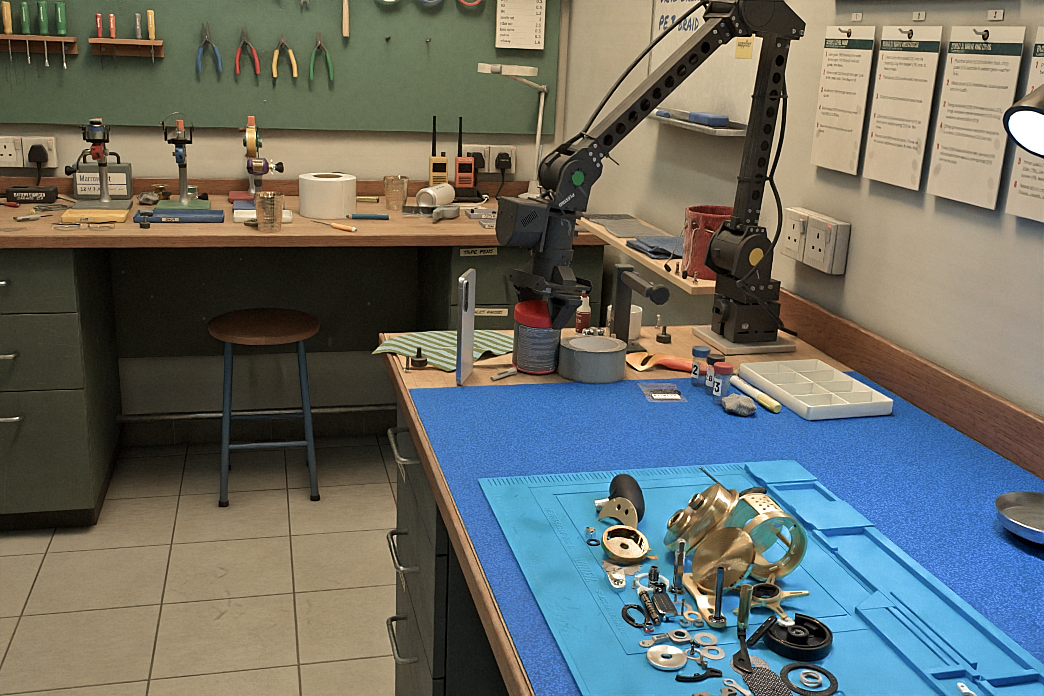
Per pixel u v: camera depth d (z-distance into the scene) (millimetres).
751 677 836
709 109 2209
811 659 865
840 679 843
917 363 1515
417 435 1345
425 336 1743
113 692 2082
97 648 2225
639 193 2670
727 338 1775
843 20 1718
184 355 3218
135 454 3225
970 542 1100
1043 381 1299
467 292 1492
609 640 883
